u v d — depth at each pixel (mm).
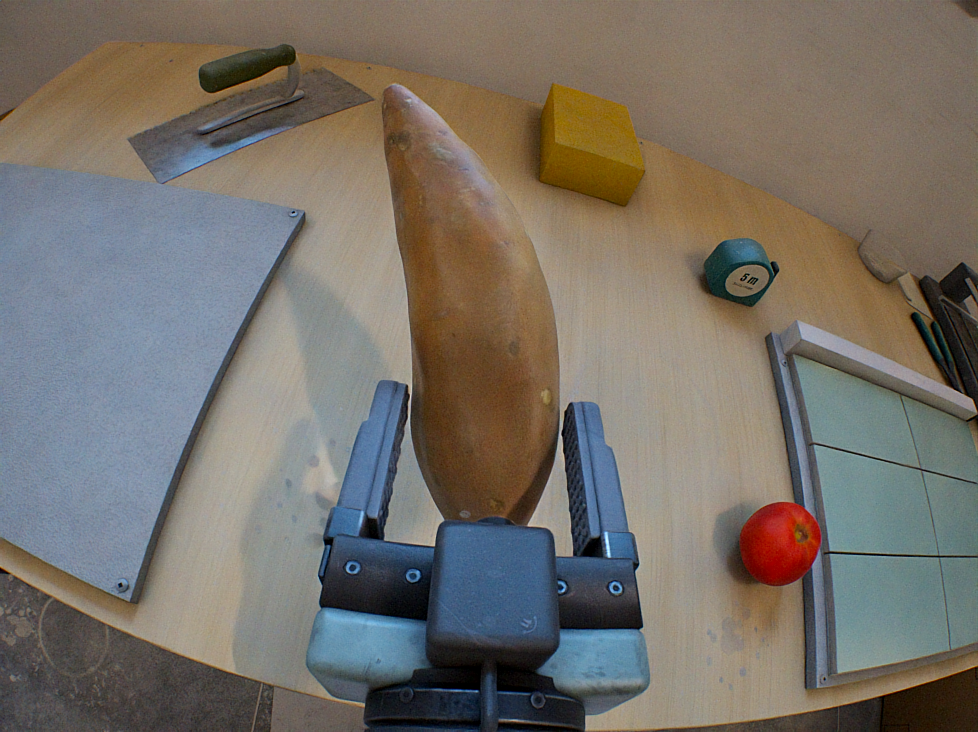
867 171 595
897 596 300
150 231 335
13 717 538
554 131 466
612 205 508
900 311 597
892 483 367
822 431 377
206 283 322
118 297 297
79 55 561
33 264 289
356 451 139
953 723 700
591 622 99
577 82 599
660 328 422
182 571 231
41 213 316
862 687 271
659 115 618
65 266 297
